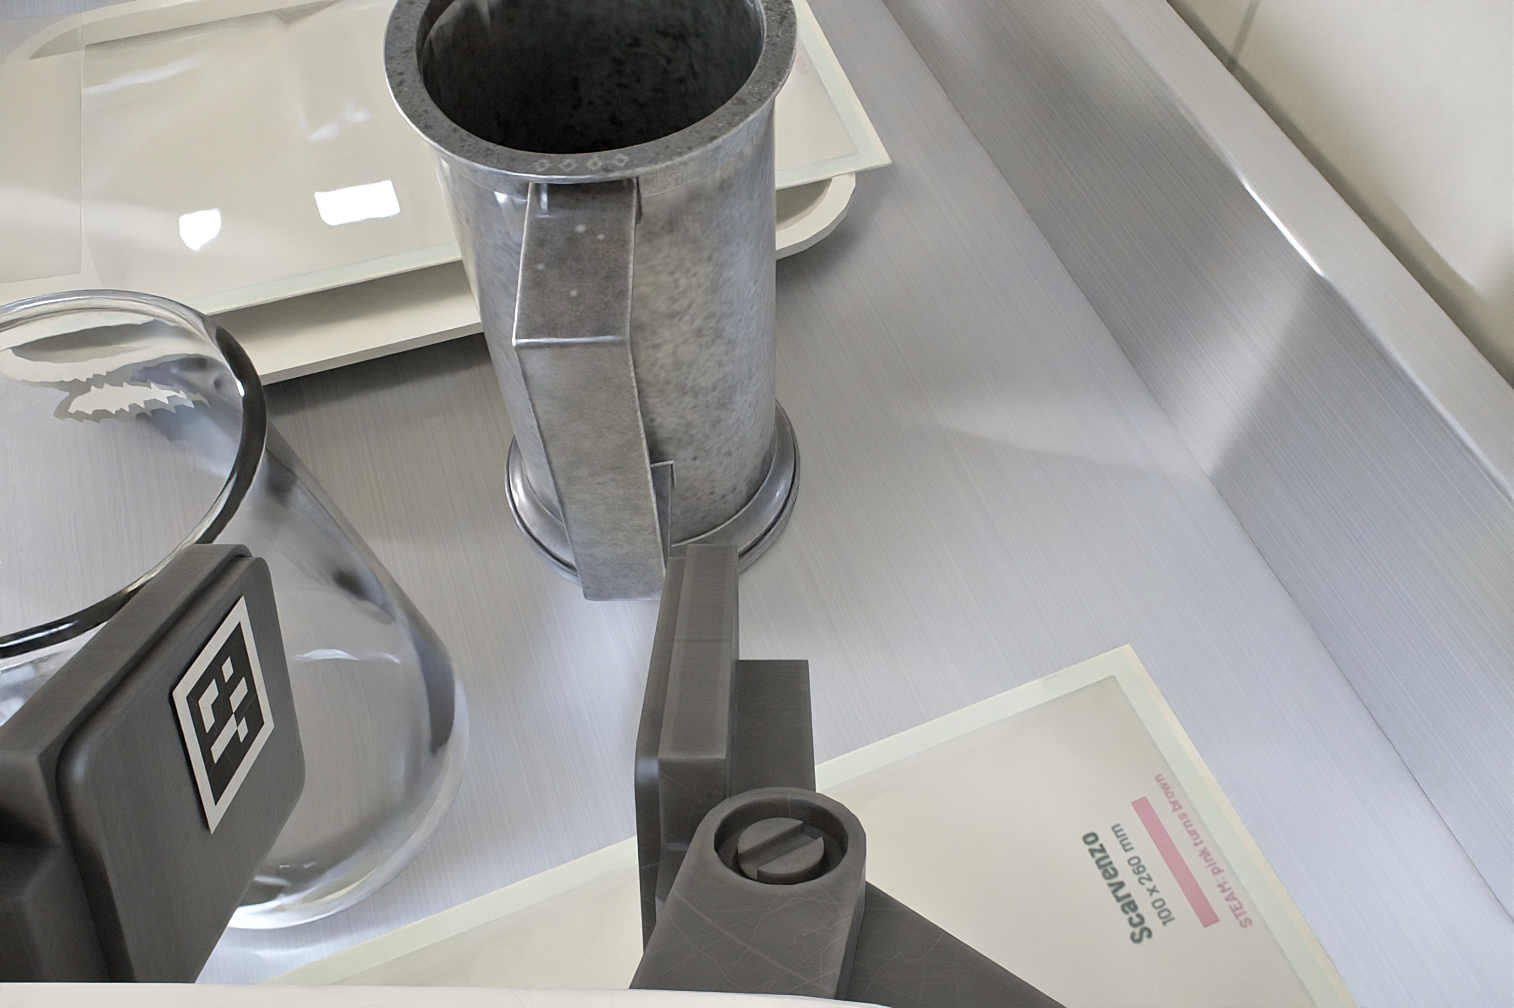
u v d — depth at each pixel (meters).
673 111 0.265
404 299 0.362
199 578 0.117
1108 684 0.293
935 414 0.339
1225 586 0.308
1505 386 0.241
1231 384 0.302
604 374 0.190
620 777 0.283
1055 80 0.340
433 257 0.346
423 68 0.219
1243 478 0.309
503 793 0.281
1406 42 0.255
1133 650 0.298
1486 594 0.240
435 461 0.333
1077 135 0.337
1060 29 0.329
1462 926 0.262
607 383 0.192
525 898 0.267
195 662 0.110
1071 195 0.350
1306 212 0.268
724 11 0.235
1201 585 0.309
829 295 0.364
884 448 0.333
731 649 0.104
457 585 0.311
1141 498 0.323
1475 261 0.254
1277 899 0.265
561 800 0.280
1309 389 0.274
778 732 0.106
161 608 0.111
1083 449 0.332
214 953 0.263
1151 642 0.300
